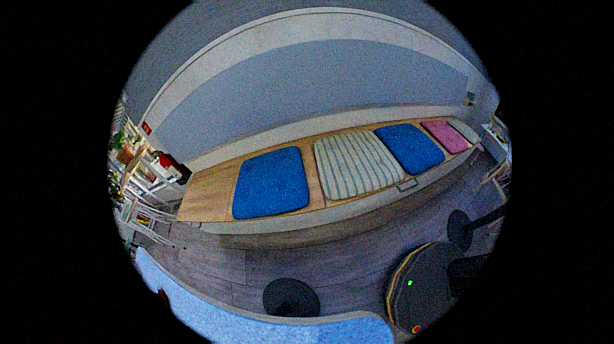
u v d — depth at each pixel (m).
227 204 0.495
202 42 0.208
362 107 0.610
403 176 0.395
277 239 0.745
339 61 0.393
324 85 0.475
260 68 0.374
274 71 0.397
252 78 0.397
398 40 0.299
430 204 0.629
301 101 0.520
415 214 0.633
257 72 0.384
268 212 0.411
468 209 0.416
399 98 0.533
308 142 0.685
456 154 0.391
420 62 0.341
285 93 0.480
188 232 0.812
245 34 0.261
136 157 0.301
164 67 0.177
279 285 0.502
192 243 0.723
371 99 0.541
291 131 0.677
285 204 0.414
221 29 0.201
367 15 0.220
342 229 0.722
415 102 0.581
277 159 0.579
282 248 0.696
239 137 0.632
